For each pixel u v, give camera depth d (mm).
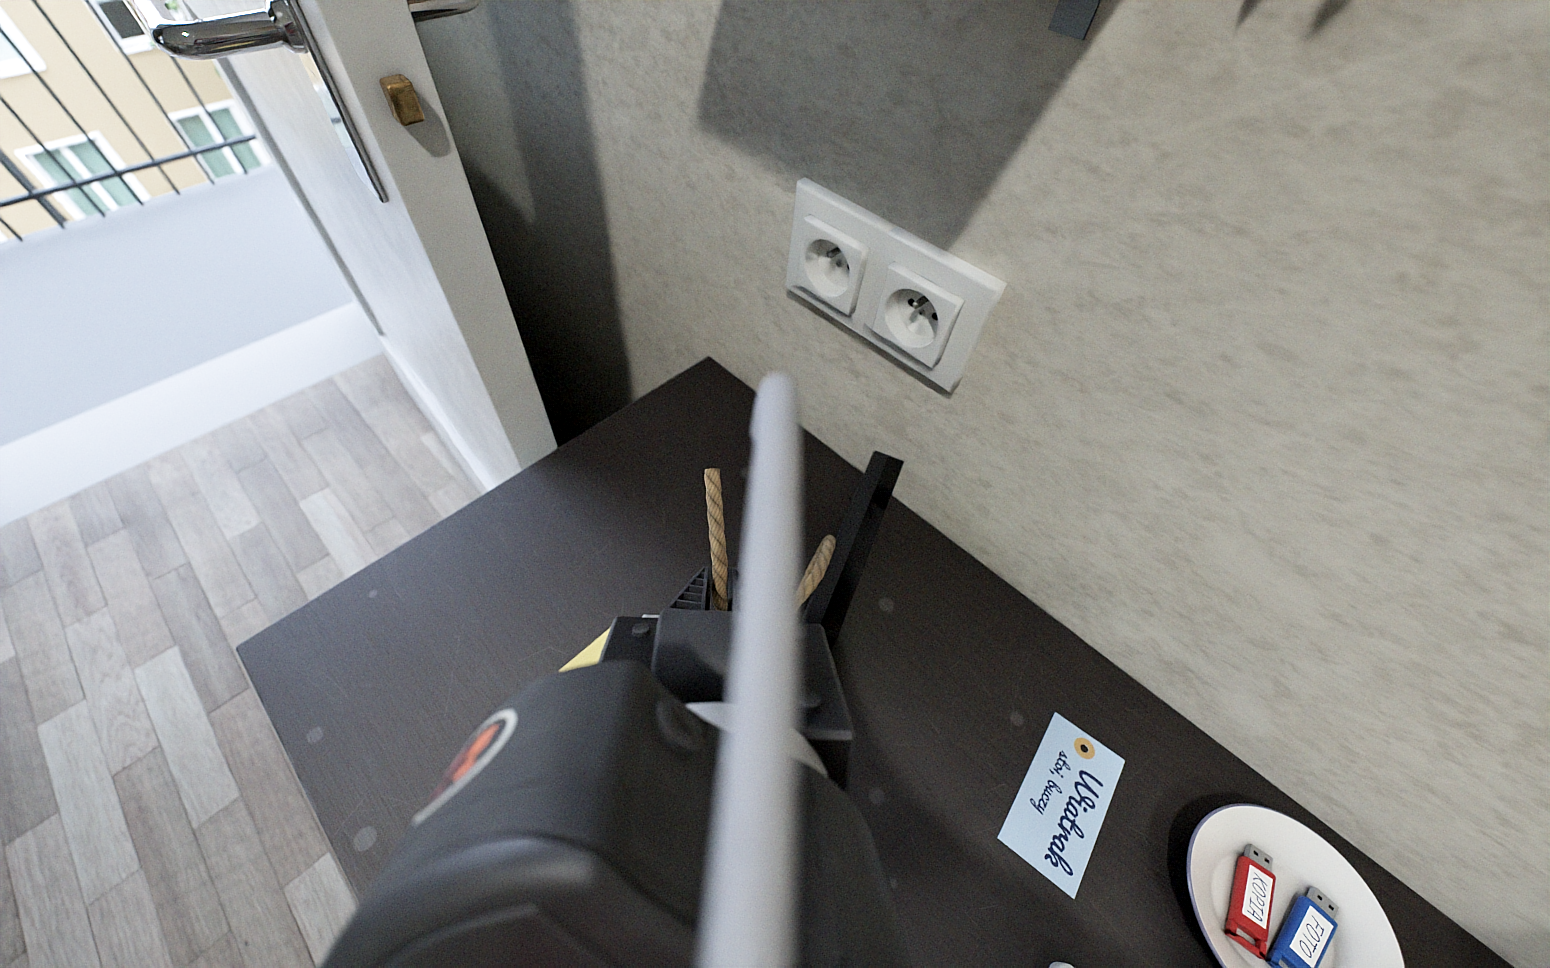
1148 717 408
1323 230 227
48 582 1175
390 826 351
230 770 993
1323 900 335
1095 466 356
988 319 350
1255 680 357
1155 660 405
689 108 438
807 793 122
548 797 87
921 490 486
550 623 430
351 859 340
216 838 935
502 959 78
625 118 499
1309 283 239
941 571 469
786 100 372
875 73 321
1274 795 382
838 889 102
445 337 491
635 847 85
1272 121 221
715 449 534
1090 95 257
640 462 521
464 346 437
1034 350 343
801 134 378
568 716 106
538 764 95
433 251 372
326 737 378
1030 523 419
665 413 558
